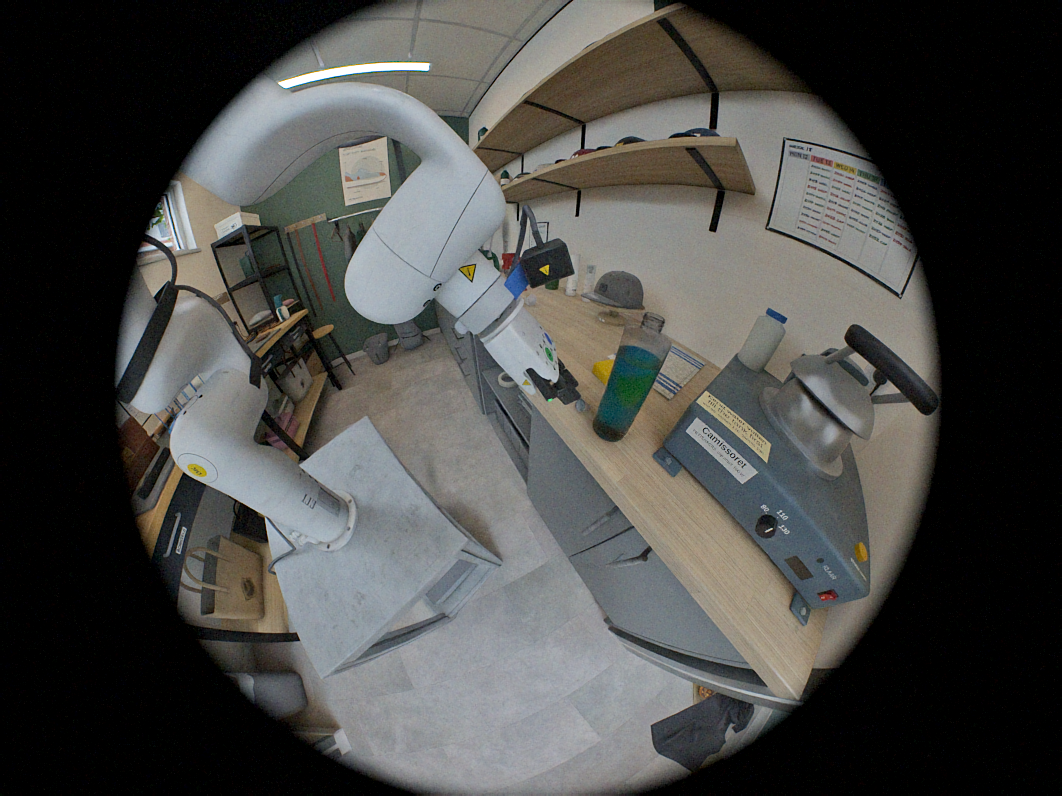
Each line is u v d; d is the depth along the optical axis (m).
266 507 0.122
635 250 0.644
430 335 2.584
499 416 1.210
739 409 0.225
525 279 0.197
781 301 0.292
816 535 0.074
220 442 0.073
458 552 0.268
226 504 0.406
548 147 0.704
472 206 0.093
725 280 0.416
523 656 0.478
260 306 1.028
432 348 2.310
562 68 0.191
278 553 0.168
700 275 0.479
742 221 0.295
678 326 0.616
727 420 0.209
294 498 0.162
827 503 0.088
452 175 0.076
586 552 0.518
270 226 0.742
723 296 0.440
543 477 0.641
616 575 0.391
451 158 0.068
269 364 0.707
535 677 0.403
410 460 1.203
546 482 0.631
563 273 0.174
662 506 0.223
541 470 0.636
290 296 1.315
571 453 0.424
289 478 0.162
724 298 0.439
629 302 0.582
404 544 0.256
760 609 0.087
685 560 0.165
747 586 0.116
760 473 0.150
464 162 0.072
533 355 0.227
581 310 0.777
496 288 0.197
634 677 0.353
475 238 0.115
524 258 0.165
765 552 0.139
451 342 1.749
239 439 0.097
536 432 0.568
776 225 0.219
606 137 0.464
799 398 0.165
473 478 1.152
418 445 1.298
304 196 0.859
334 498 0.245
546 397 0.256
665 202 0.457
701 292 0.498
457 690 0.328
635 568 0.314
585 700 0.304
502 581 0.739
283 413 0.969
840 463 0.109
